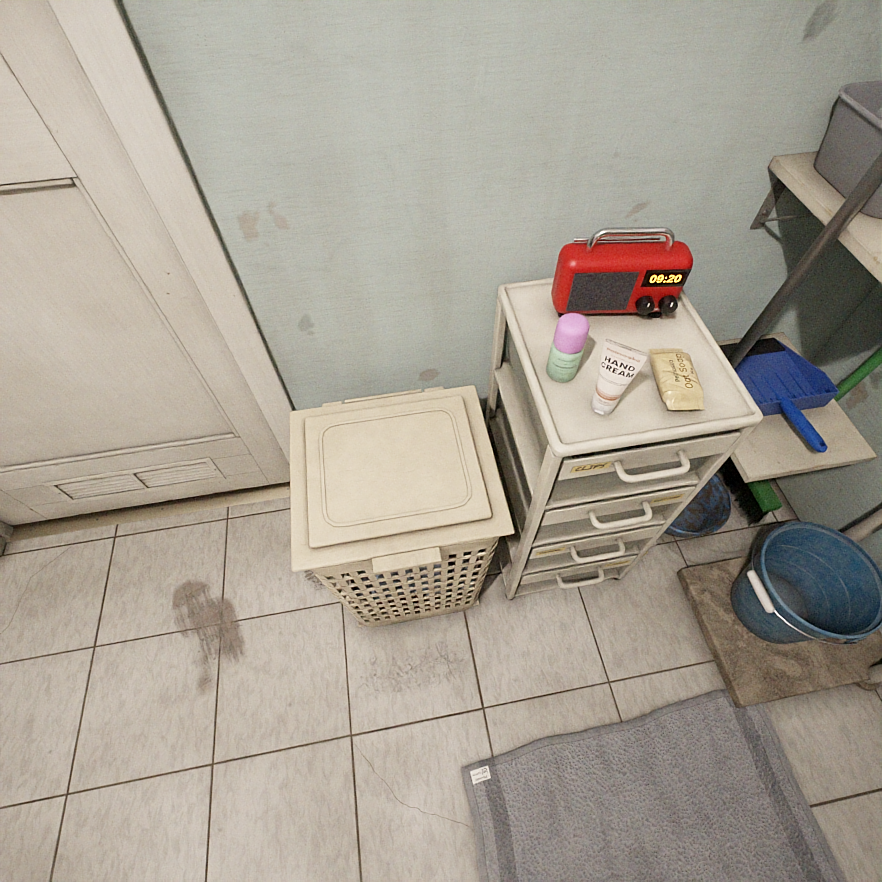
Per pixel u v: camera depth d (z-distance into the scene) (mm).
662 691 1197
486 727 1160
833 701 1184
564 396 762
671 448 755
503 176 750
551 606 1306
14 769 1118
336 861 1030
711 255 951
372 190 732
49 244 806
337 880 1014
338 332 942
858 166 702
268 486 1498
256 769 1116
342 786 1098
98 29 525
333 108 636
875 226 700
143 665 1233
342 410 975
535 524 911
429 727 1159
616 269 759
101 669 1228
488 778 1098
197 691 1201
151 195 675
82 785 1101
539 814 1064
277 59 584
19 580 1349
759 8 629
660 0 604
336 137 664
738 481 1454
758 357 1136
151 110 592
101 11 514
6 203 746
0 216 759
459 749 1135
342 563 814
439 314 951
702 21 630
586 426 732
